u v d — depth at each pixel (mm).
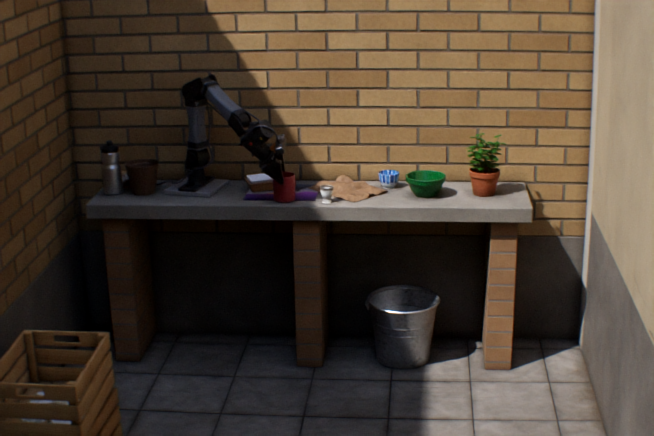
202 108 3997
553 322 4299
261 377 4064
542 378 3983
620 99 3391
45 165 3959
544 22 3911
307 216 3894
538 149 4072
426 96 4049
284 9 3993
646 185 2986
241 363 4181
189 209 3930
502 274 3935
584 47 3926
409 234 4241
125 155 4247
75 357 3509
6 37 3523
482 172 3951
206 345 4347
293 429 3670
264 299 4391
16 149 3656
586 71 3957
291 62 4059
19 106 3668
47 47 3938
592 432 3574
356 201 3915
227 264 4356
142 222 4235
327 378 4042
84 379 3192
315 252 3980
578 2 3872
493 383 3960
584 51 3931
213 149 4206
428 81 4031
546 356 4164
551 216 4154
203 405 3850
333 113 4108
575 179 4097
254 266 4347
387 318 4022
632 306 3170
